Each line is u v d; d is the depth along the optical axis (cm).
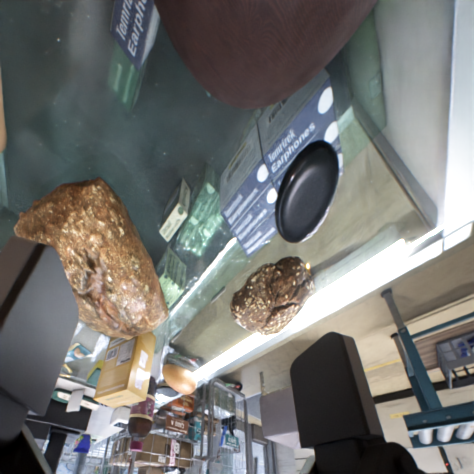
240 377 208.6
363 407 5.1
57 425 70.3
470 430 91.3
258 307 27.6
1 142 16.3
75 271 19.9
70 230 18.1
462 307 119.0
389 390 215.8
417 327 134.8
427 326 133.5
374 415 5.1
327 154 15.8
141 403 48.5
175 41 12.4
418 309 122.0
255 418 325.8
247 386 226.0
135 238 20.4
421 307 120.6
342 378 5.6
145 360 34.9
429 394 87.6
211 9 10.3
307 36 10.8
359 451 5.1
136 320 25.8
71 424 73.1
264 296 26.3
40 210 18.3
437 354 105.4
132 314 24.7
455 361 91.8
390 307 108.2
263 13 10.0
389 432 209.1
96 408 74.9
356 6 10.5
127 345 34.8
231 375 206.0
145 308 24.9
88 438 124.9
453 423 80.3
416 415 90.8
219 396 189.4
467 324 87.0
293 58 11.6
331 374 6.0
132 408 48.7
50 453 72.4
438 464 177.8
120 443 137.9
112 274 20.6
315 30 10.7
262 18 10.1
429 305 119.1
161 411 173.2
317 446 6.3
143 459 121.2
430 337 95.2
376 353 161.5
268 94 13.5
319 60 12.2
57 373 5.3
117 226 18.7
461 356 104.8
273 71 12.1
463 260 95.9
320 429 6.1
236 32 10.7
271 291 25.9
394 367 177.4
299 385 7.3
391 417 211.0
